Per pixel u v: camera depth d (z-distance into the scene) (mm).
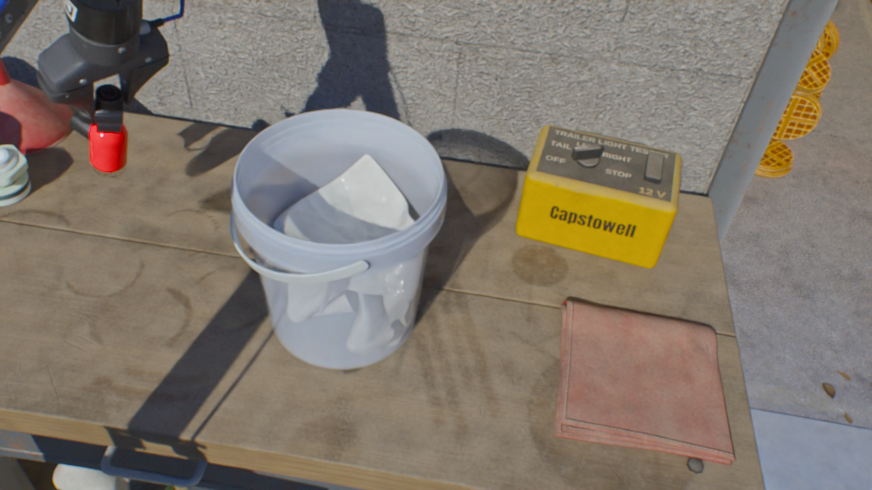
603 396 759
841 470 1684
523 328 822
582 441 729
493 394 760
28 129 970
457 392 759
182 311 812
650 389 769
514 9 980
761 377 1851
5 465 1157
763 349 1912
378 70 1073
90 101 721
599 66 1017
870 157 2501
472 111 1096
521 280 872
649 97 1037
